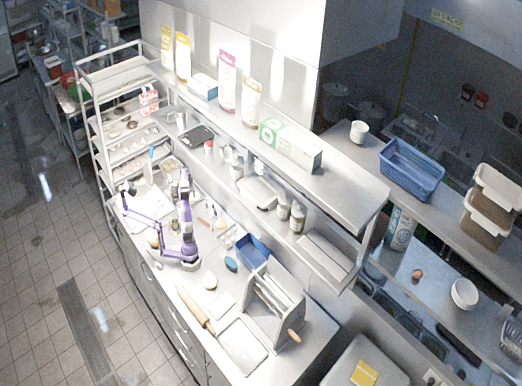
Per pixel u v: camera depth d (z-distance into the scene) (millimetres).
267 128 1539
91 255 3182
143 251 2151
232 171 1897
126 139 2728
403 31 3447
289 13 1448
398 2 1757
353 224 1245
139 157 2829
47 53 4599
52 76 3982
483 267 1111
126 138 2461
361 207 1312
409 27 3371
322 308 1925
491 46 2067
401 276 1512
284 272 1727
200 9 1950
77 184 3914
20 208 3564
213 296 1950
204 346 1730
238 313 1881
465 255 1165
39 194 3753
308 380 1886
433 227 1253
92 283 2956
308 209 1795
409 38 3421
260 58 1705
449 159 3304
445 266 1554
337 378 1490
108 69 2557
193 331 1788
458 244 1185
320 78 4609
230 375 1626
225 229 2324
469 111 3147
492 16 1978
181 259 2037
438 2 2281
